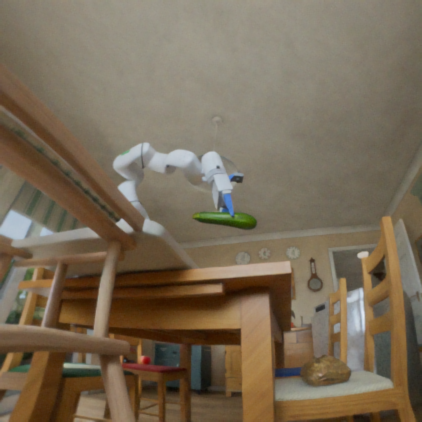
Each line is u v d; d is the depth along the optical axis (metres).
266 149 2.181
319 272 3.435
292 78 1.472
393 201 2.904
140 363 1.574
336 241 3.581
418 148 1.997
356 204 3.034
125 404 0.275
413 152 2.063
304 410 0.505
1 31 1.159
